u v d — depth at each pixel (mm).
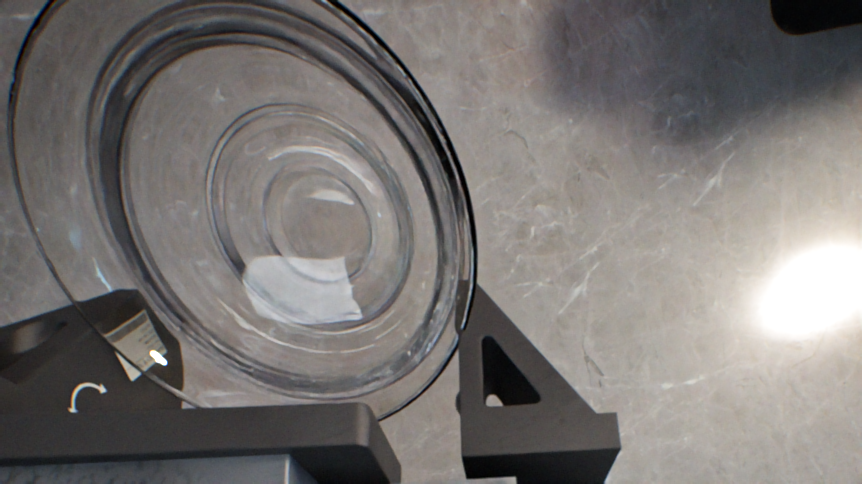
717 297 330
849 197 342
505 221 319
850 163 343
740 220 334
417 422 307
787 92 341
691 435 324
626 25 333
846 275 339
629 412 321
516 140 323
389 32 318
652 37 334
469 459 105
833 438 333
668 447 322
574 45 329
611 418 106
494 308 118
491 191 319
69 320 108
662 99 333
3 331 104
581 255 323
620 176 328
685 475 322
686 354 326
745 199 335
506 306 317
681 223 331
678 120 334
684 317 328
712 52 338
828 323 336
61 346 100
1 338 102
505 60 324
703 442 324
